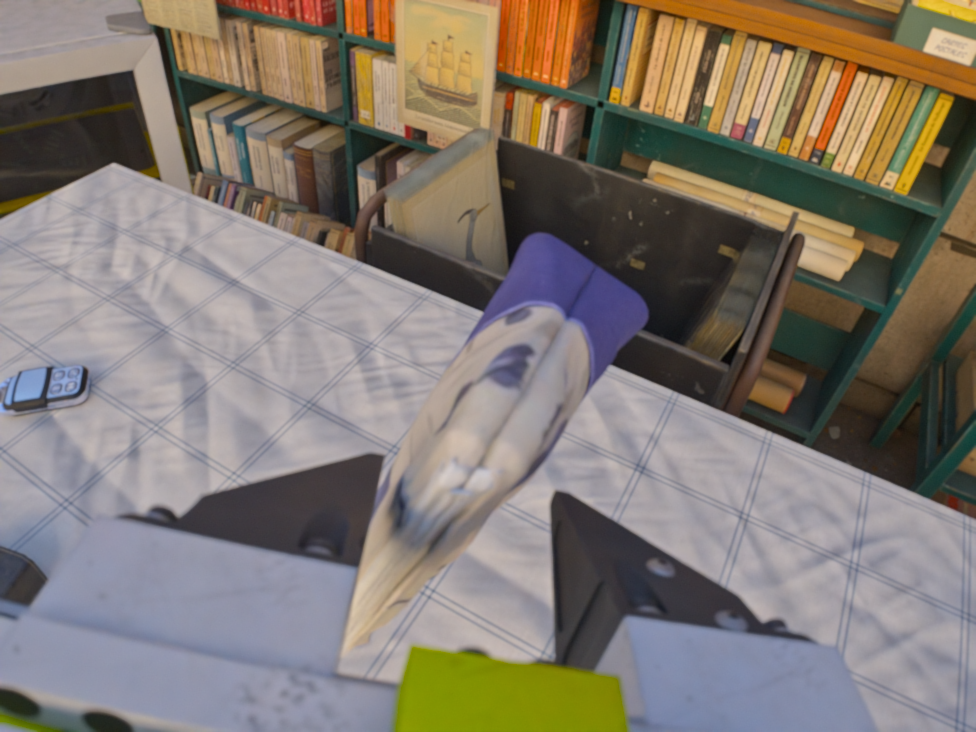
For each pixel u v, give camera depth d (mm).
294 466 451
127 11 948
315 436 472
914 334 1453
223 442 461
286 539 109
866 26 1035
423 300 594
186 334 540
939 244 1315
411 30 1261
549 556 415
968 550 435
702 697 96
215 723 74
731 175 1371
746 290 724
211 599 90
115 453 446
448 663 79
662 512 445
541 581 402
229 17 1593
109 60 847
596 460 474
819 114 1047
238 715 76
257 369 516
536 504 443
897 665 372
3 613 94
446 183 865
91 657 77
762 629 116
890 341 1495
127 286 581
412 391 511
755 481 470
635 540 148
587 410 510
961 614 398
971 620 395
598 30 1329
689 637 107
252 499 121
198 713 75
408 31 1266
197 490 430
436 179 845
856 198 1263
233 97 1932
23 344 517
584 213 989
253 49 1609
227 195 1699
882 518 452
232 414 481
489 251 1009
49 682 72
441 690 76
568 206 996
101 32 871
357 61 1459
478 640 372
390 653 362
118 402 480
